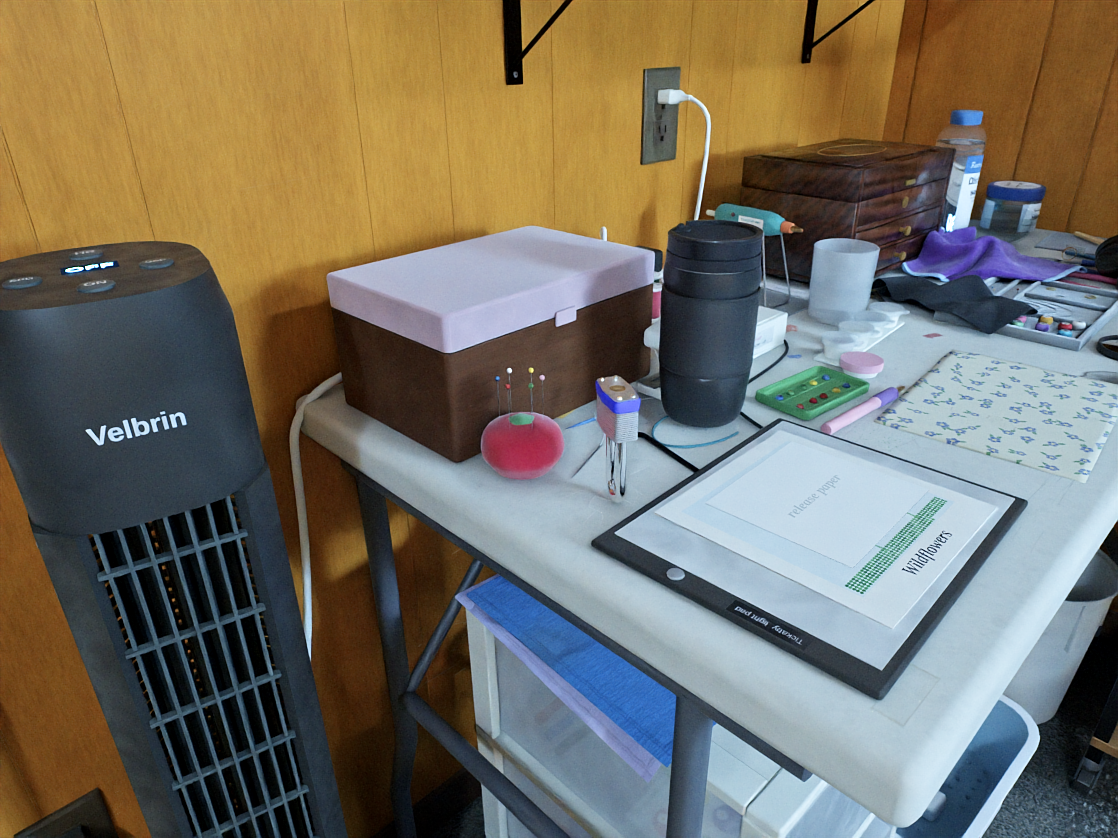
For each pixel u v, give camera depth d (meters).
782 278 1.066
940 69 1.348
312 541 0.829
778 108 1.185
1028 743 1.084
